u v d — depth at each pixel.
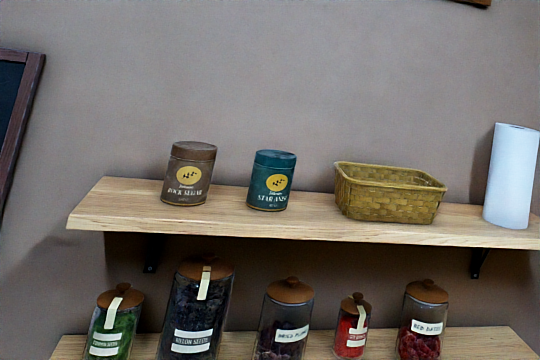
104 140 0.998
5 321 0.921
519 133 1.150
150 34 1.042
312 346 1.049
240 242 1.077
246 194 1.029
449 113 1.281
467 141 1.294
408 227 1.000
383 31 1.231
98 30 1.008
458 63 1.300
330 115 1.168
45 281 0.947
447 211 1.170
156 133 1.033
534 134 1.159
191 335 0.865
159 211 0.850
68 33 0.988
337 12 1.191
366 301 1.082
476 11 1.331
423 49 1.267
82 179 0.980
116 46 1.017
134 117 1.020
